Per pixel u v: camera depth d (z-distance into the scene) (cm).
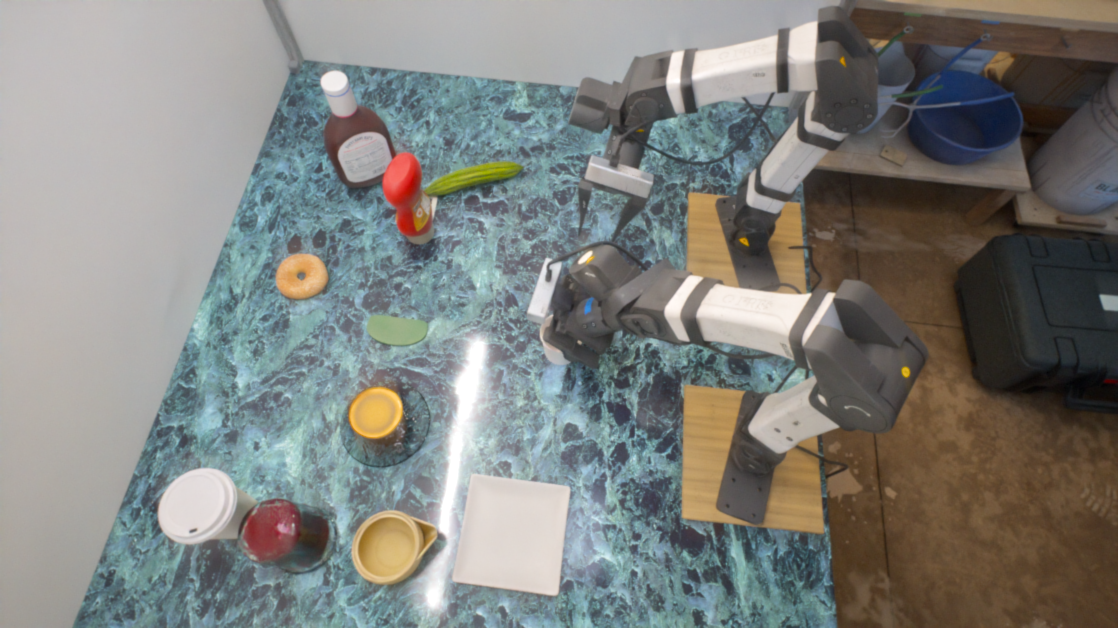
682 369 102.4
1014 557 159.3
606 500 93.2
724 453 95.6
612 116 86.0
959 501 164.9
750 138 123.4
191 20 95.6
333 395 99.1
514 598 87.3
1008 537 161.4
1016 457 170.3
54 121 73.3
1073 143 180.5
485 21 115.8
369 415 90.7
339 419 97.5
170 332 98.2
